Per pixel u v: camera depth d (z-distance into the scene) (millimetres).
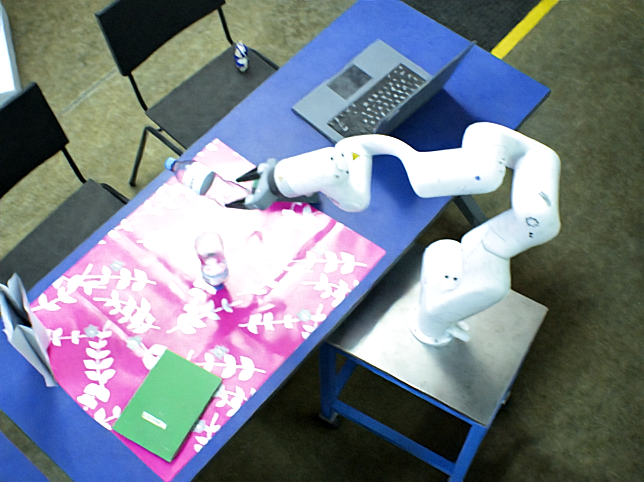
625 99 3275
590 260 2926
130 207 2166
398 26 2462
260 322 1999
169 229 2131
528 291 2870
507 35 3429
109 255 2096
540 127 3212
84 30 3490
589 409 2660
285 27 3481
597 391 2690
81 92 3326
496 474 2564
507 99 2324
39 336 1848
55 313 2019
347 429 2641
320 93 2323
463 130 2273
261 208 1759
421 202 2162
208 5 2705
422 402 2681
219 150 2249
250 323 1997
